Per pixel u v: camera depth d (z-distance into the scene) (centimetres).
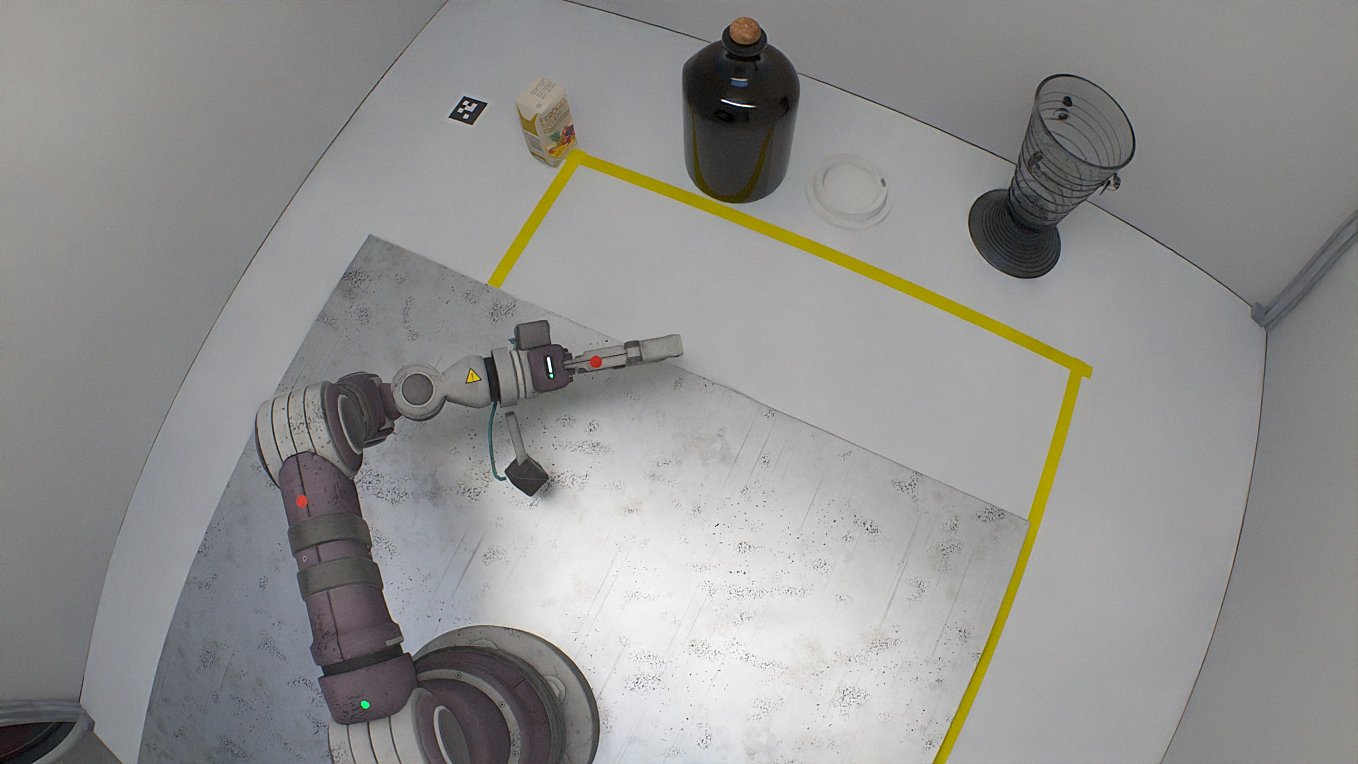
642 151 82.7
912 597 66.1
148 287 64.4
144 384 68.6
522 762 48.5
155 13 47.2
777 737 62.5
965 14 66.3
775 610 66.1
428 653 55.1
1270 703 42.9
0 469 46.2
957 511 68.5
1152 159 68.7
